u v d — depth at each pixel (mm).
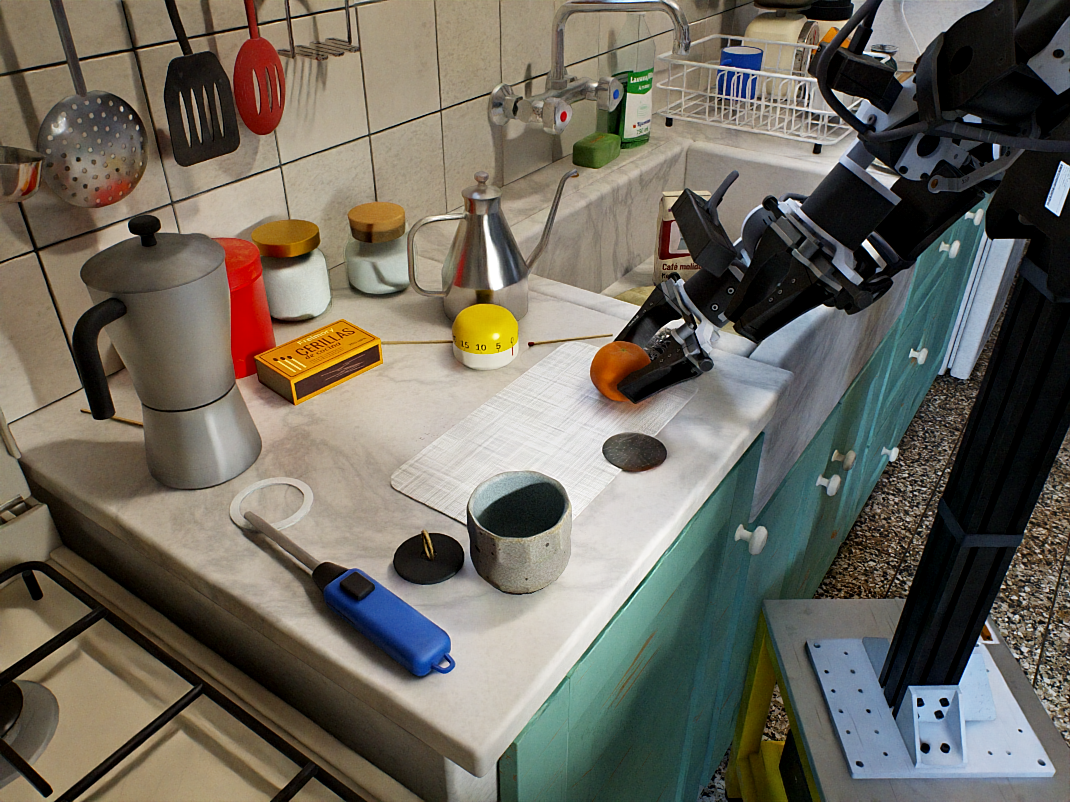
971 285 2393
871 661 1125
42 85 753
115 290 633
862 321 1222
